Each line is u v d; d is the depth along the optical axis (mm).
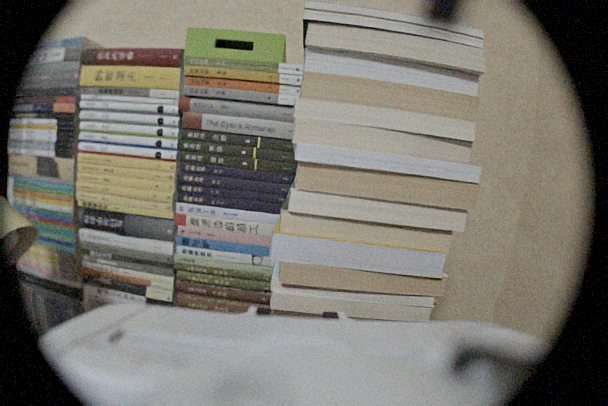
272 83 441
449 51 188
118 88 450
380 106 199
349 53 197
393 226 210
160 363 72
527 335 86
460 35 185
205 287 498
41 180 476
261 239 473
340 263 210
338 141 199
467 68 189
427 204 198
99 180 474
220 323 113
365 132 198
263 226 468
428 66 197
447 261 646
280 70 432
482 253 642
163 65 446
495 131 599
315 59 199
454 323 124
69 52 438
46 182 476
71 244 492
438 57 189
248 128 447
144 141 463
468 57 187
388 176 196
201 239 476
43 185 476
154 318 110
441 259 206
